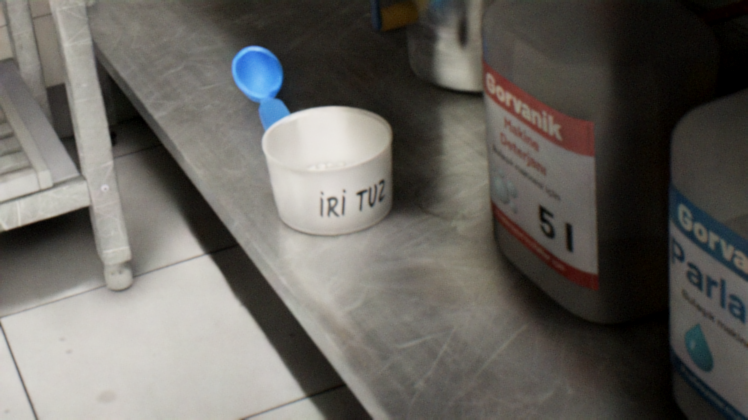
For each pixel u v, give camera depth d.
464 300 1.118
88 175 1.542
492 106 1.110
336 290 1.160
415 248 1.199
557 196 1.043
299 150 1.324
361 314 1.123
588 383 1.001
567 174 1.024
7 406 1.442
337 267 1.192
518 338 1.062
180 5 1.818
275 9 1.753
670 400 0.971
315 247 1.226
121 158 1.916
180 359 1.468
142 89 1.594
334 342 1.095
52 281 1.651
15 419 1.419
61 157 1.607
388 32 1.631
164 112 1.529
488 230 1.207
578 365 1.021
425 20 1.440
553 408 0.983
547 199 1.058
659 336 1.037
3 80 1.842
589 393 0.991
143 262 1.658
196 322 1.526
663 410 0.963
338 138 1.322
